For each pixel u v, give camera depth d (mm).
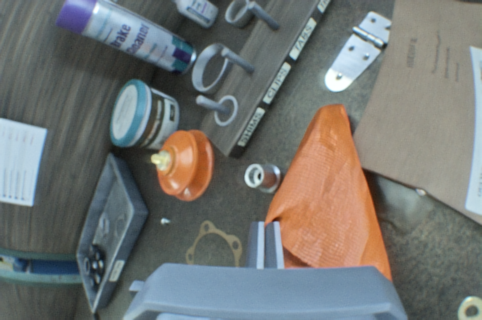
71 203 573
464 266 132
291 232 163
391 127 191
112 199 571
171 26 476
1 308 505
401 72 194
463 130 150
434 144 164
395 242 183
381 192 199
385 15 212
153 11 438
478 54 133
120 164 525
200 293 88
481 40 128
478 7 126
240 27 361
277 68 273
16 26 290
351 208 161
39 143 441
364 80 224
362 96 223
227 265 302
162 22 461
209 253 326
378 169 183
